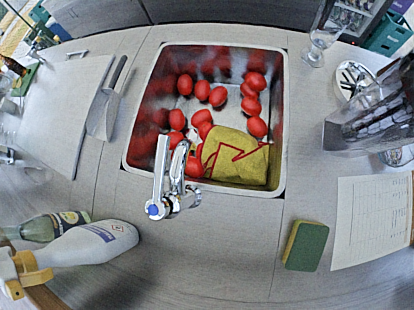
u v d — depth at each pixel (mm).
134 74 380
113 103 326
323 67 381
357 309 144
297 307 190
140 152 370
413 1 875
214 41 409
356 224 258
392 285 171
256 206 282
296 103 348
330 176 296
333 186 289
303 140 321
